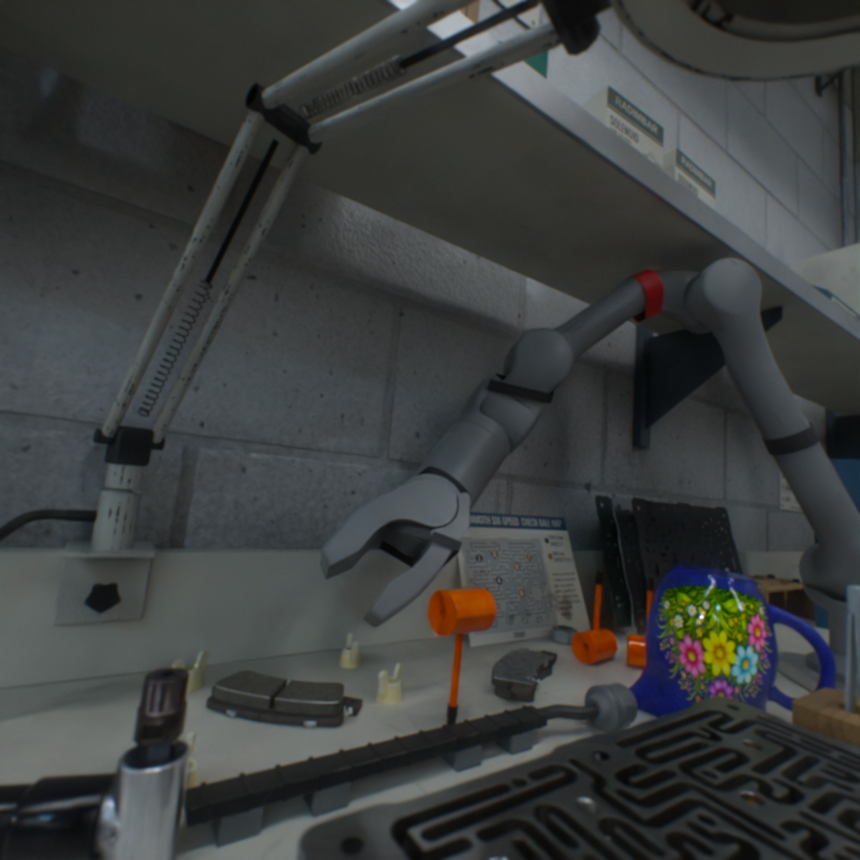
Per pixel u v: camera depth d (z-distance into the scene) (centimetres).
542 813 16.8
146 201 44.0
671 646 39.2
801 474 51.5
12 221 38.7
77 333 40.6
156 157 44.7
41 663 36.3
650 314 54.7
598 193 47.0
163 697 20.9
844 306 79.0
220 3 31.2
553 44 20.6
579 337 51.7
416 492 41.2
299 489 50.4
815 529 52.5
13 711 32.1
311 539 50.8
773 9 18.2
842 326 73.0
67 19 33.3
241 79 37.1
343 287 54.7
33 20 33.6
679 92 100.4
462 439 46.1
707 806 17.7
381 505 39.9
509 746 32.3
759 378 52.1
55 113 40.6
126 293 42.8
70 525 39.5
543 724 33.7
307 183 53.0
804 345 82.5
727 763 20.9
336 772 25.3
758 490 109.4
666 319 76.4
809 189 139.3
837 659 49.9
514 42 21.3
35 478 38.5
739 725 24.9
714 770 20.0
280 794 23.6
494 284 67.7
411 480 43.0
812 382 103.7
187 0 31.2
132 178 43.5
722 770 20.6
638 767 20.0
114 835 19.5
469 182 47.0
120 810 19.8
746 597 38.3
